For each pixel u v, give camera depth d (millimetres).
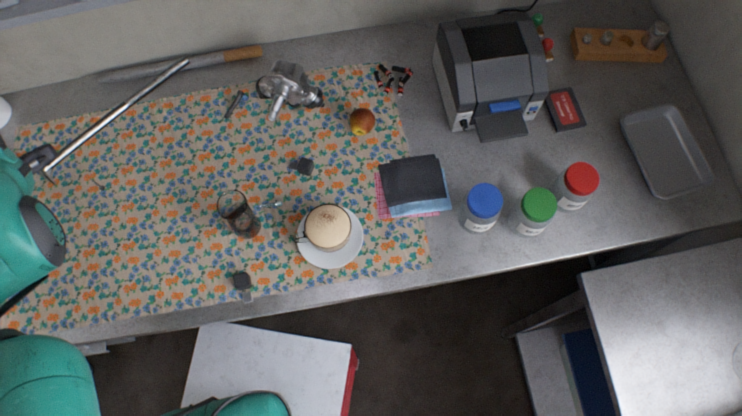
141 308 1088
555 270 2030
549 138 1231
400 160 1207
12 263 654
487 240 1141
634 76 1296
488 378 1886
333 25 1321
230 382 1206
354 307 1983
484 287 2008
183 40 1262
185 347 1928
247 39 1308
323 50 1323
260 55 1301
